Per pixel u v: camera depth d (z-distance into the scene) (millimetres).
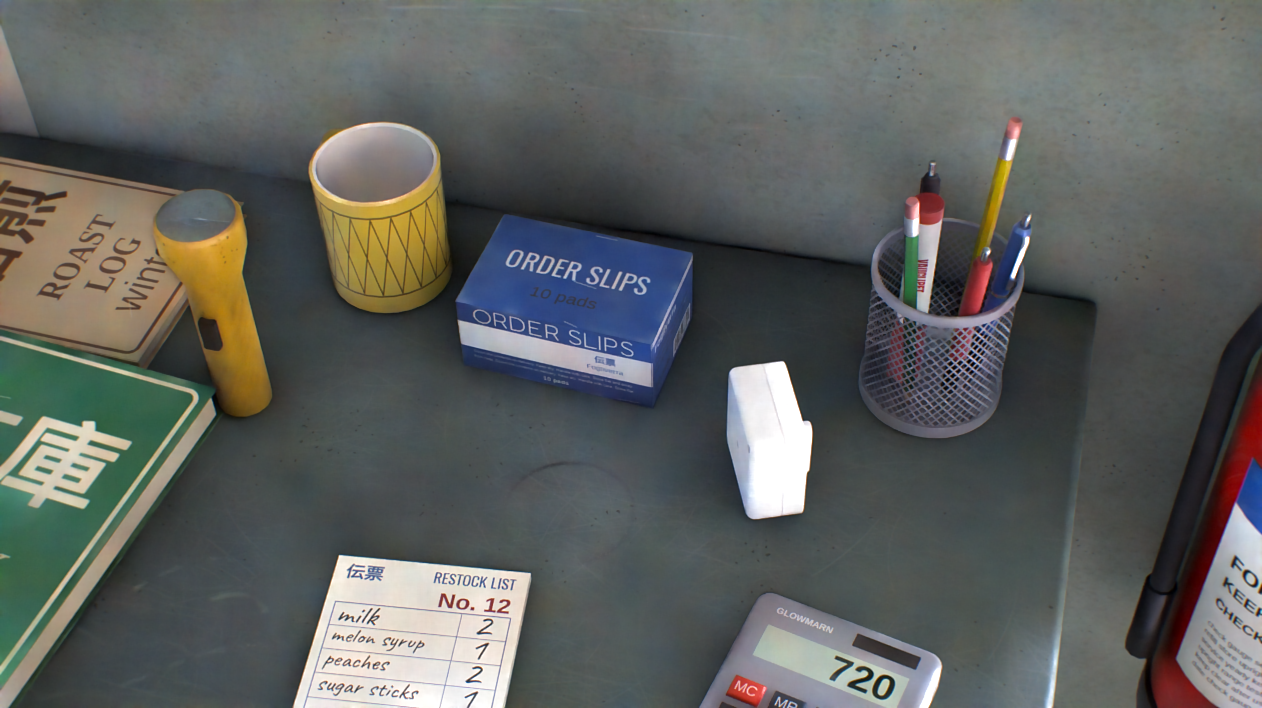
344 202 1014
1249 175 980
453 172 1139
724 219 1108
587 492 980
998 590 926
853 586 931
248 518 975
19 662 888
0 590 919
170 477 994
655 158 1085
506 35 1044
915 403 982
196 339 1072
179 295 1081
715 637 912
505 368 1039
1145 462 1170
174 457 993
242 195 1162
